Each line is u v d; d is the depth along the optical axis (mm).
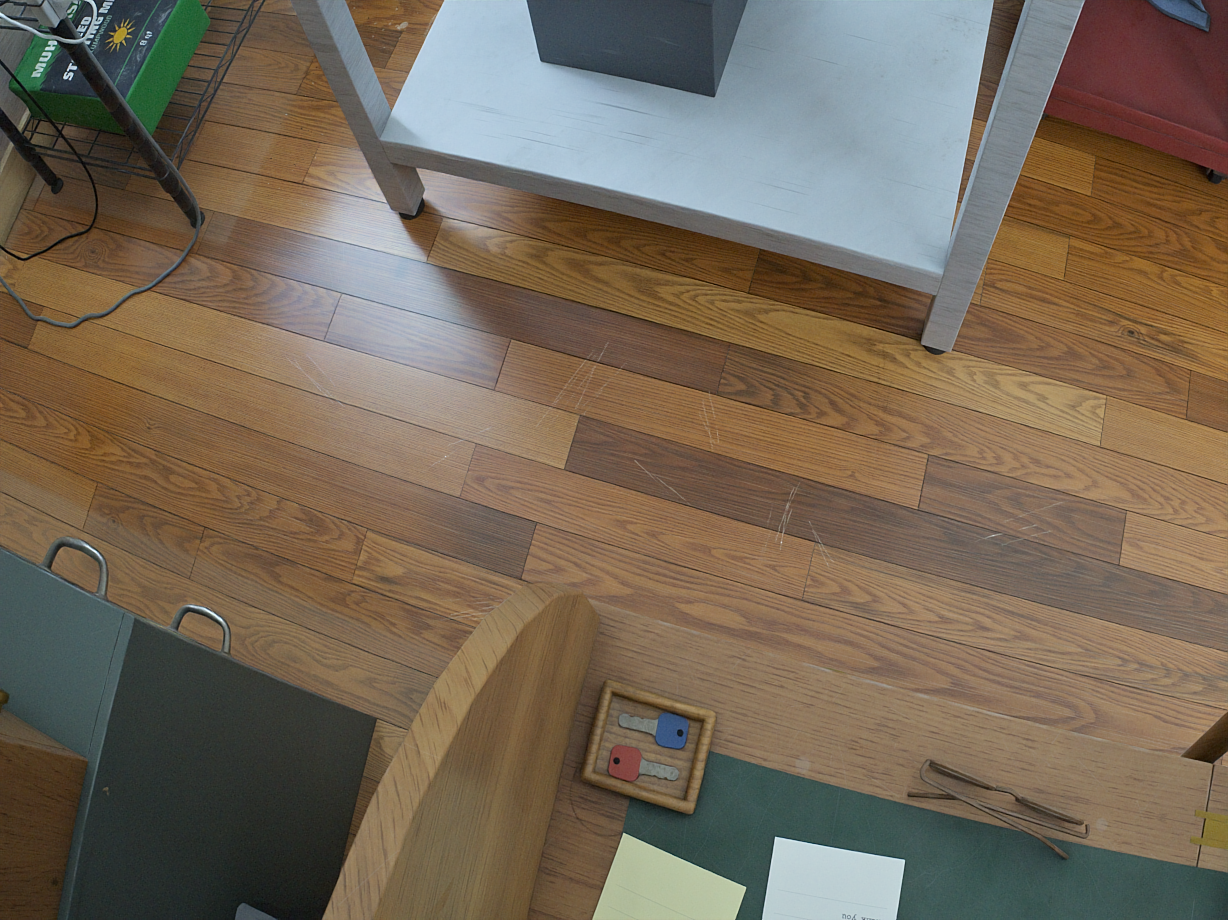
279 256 1668
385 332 1640
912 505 1615
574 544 1562
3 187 1595
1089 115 1726
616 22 1413
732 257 1716
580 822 732
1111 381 1698
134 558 1496
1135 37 1757
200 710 941
